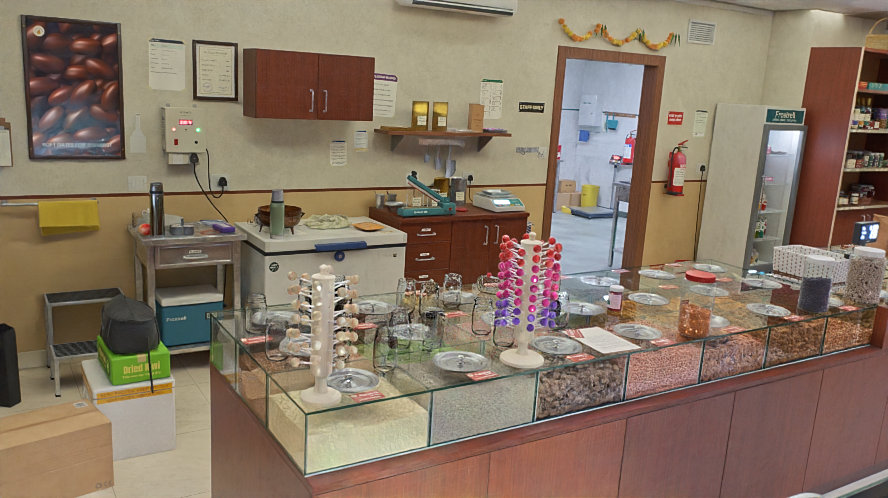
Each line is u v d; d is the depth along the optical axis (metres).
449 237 5.388
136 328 3.508
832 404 3.462
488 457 2.413
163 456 3.621
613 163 11.303
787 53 7.310
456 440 2.408
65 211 4.417
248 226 4.876
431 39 5.507
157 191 4.300
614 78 11.339
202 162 4.839
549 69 6.125
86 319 4.676
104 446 3.277
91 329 4.704
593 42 6.304
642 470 2.839
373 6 5.218
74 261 4.568
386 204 5.329
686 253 7.499
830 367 3.384
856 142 7.813
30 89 4.247
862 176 7.949
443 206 5.332
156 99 4.614
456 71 5.675
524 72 6.003
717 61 7.137
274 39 4.911
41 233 4.441
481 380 2.409
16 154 4.287
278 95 4.728
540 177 6.318
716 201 7.300
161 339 4.569
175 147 4.627
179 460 3.593
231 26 4.752
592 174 11.868
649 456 2.842
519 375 2.490
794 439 3.356
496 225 5.573
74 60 4.330
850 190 7.945
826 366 3.364
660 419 2.829
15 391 4.049
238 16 4.761
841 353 3.496
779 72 7.395
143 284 4.810
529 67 6.018
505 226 5.631
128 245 4.712
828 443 3.520
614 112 11.363
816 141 7.119
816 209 7.163
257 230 4.771
